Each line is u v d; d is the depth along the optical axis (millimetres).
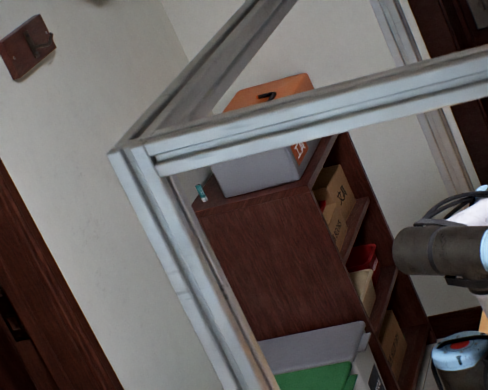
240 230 3456
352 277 3789
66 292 2821
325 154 3564
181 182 3560
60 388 2865
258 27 1756
